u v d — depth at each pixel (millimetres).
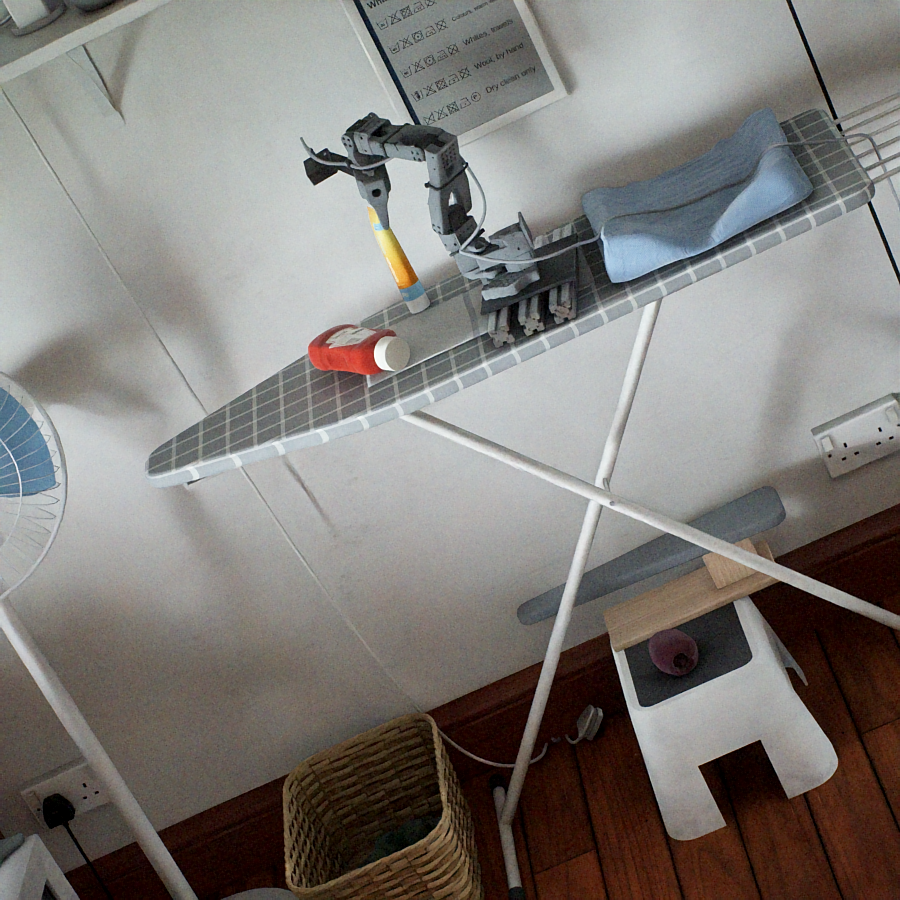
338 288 4009
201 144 3892
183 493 4143
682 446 4173
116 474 4119
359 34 3817
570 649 4317
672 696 3925
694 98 3919
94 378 4044
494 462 4160
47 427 4075
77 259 3957
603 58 3881
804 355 4119
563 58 3876
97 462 4108
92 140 3877
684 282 3576
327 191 3939
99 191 3912
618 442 3916
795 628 4317
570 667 4320
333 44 3840
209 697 4310
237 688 4306
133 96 3852
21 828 4393
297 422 3719
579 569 4005
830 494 4231
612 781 4209
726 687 3901
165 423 4087
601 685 4337
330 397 3742
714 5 3859
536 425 4137
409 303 3850
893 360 4134
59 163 3889
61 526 4152
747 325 4089
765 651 3932
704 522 4097
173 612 4235
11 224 3925
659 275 3591
